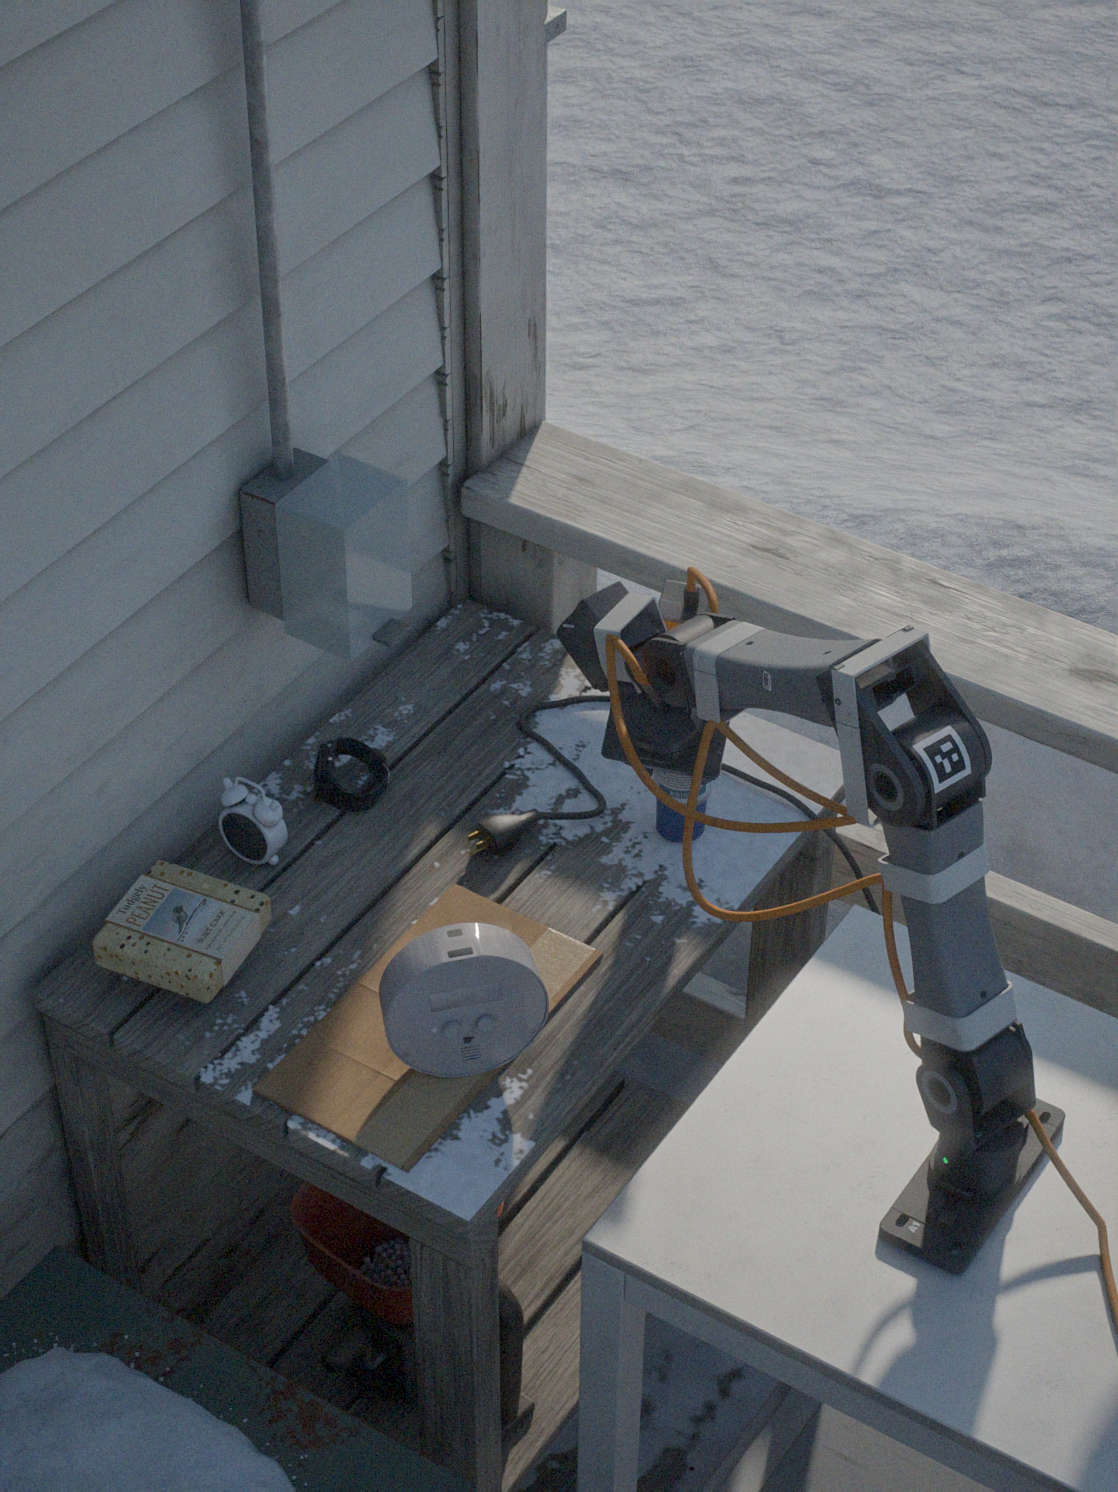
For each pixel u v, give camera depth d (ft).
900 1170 6.788
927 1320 6.426
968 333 12.683
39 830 7.175
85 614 6.964
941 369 12.413
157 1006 7.256
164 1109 8.320
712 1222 6.656
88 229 6.383
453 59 7.476
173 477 7.126
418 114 7.466
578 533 8.179
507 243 7.999
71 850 7.322
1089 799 9.312
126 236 6.510
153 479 6.993
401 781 7.970
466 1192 6.767
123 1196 8.060
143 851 7.659
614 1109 9.406
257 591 7.554
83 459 6.725
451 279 7.924
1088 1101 6.969
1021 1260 6.567
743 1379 9.365
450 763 8.034
